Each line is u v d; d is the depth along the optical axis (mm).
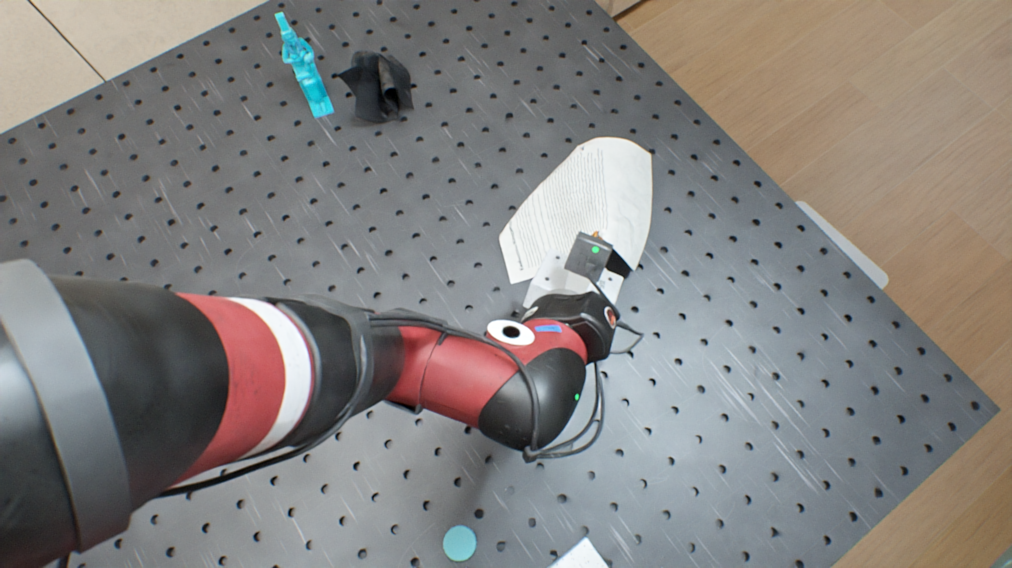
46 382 185
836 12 2258
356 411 418
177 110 1063
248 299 353
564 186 936
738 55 2184
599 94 1077
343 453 848
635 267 914
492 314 922
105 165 1011
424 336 574
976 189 1992
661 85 1084
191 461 247
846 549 808
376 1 1141
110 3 1075
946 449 855
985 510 1639
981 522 1628
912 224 1945
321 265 949
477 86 1073
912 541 1610
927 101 2117
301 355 332
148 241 962
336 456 846
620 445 854
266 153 1021
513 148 1028
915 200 1976
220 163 1014
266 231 969
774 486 836
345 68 1085
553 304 652
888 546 1605
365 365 397
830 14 2254
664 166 1017
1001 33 2227
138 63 1193
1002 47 2204
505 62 1092
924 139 2061
